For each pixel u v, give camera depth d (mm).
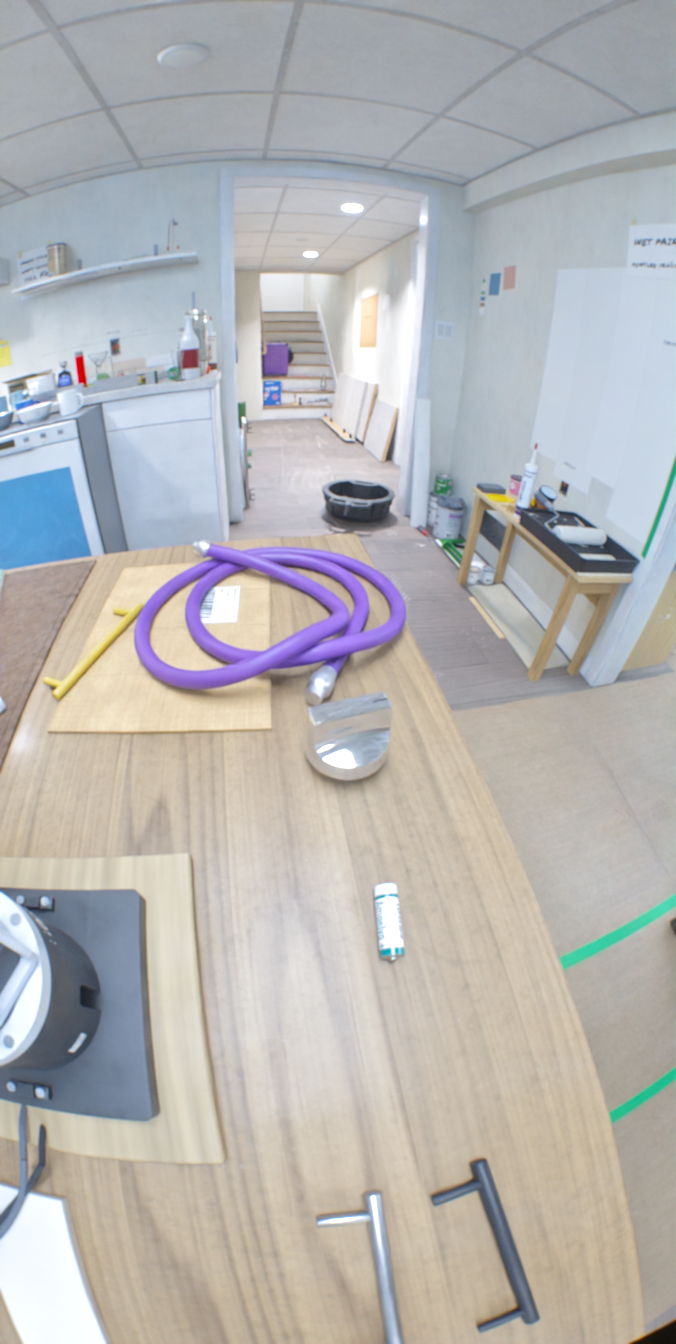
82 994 169
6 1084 114
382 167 1184
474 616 1797
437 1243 68
